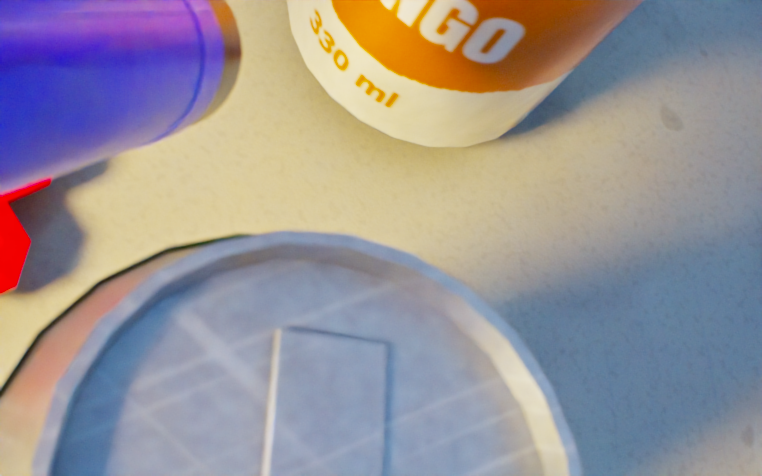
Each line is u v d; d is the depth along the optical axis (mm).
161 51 104
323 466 107
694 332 266
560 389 248
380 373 112
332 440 108
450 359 117
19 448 103
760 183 291
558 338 253
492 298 251
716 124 294
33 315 215
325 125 253
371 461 109
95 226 225
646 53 294
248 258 111
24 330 213
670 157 284
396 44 215
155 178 234
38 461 96
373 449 109
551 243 262
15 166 80
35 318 215
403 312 117
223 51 126
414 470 111
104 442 102
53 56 81
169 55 107
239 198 239
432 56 213
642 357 259
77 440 101
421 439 113
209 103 126
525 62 212
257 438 107
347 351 112
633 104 286
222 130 243
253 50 253
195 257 107
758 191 290
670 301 267
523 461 116
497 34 203
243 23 255
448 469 112
